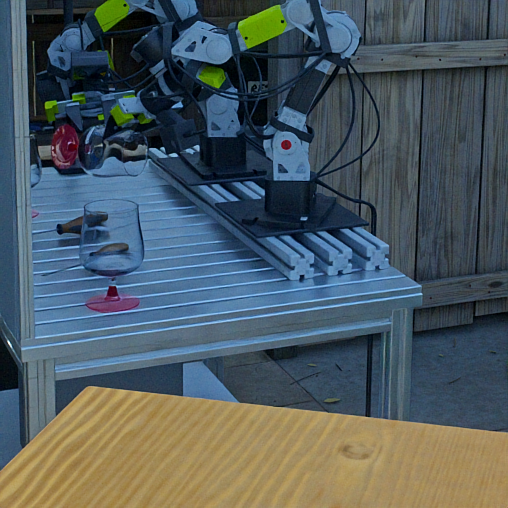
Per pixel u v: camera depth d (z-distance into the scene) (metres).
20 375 2.559
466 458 1.129
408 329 2.165
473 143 3.793
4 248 1.902
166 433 1.157
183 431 1.162
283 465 1.106
